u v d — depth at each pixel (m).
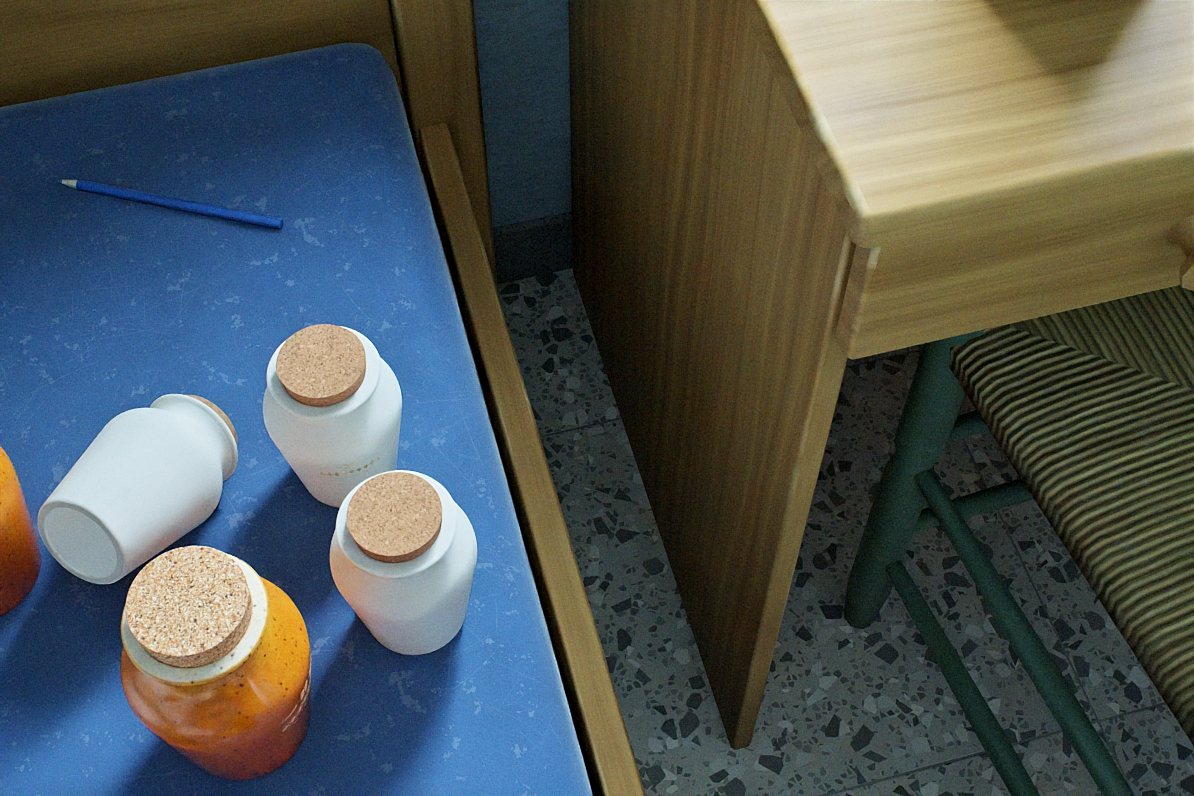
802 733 1.270
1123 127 0.651
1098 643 1.314
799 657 1.308
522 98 1.340
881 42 0.681
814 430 0.836
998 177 0.636
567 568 0.990
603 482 1.406
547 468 1.034
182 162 1.016
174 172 1.011
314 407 0.784
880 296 0.701
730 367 0.967
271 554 0.852
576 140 1.344
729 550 1.093
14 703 0.803
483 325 1.100
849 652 1.311
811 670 1.302
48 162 1.016
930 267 0.692
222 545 0.855
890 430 1.436
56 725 0.796
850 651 1.311
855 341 0.729
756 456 0.952
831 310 0.742
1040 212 0.678
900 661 1.306
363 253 0.972
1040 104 0.659
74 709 0.801
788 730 1.272
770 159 0.782
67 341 0.934
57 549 0.795
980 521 1.382
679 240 1.030
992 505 1.203
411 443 0.892
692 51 0.887
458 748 0.788
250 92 1.051
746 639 1.104
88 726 0.796
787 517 0.919
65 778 0.780
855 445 1.427
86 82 1.107
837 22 0.688
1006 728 1.272
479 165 1.264
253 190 1.002
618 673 1.301
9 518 0.773
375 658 0.816
